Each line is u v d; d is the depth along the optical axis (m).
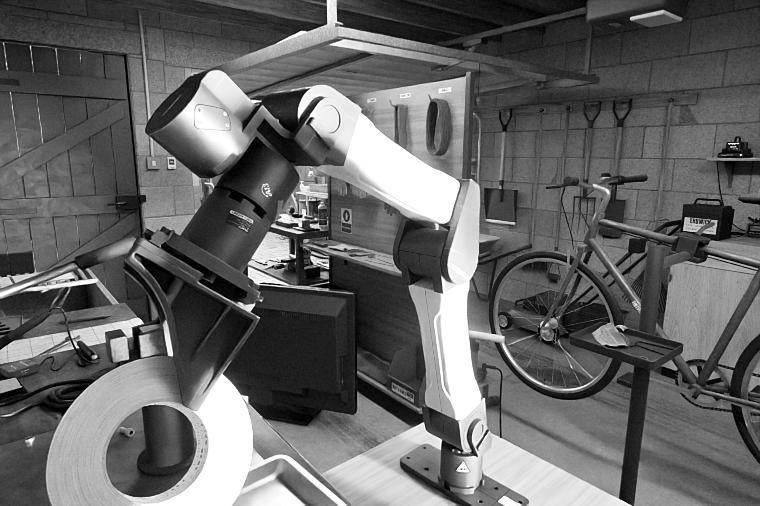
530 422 2.540
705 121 3.193
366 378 2.742
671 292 2.936
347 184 2.972
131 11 3.347
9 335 0.957
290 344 2.460
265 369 2.537
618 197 3.695
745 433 1.652
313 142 0.409
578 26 3.780
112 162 3.445
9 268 3.176
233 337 0.367
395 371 2.630
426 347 0.652
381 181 0.496
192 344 0.354
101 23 3.251
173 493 0.347
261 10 3.407
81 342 1.194
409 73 3.475
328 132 0.420
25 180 3.154
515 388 2.908
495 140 4.527
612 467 2.177
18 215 3.142
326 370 2.424
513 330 3.868
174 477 0.703
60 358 1.137
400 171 0.514
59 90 3.172
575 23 3.796
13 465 0.729
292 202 9.145
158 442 0.709
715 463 2.208
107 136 3.400
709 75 3.142
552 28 3.951
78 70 3.236
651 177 3.492
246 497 0.675
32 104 3.114
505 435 2.421
